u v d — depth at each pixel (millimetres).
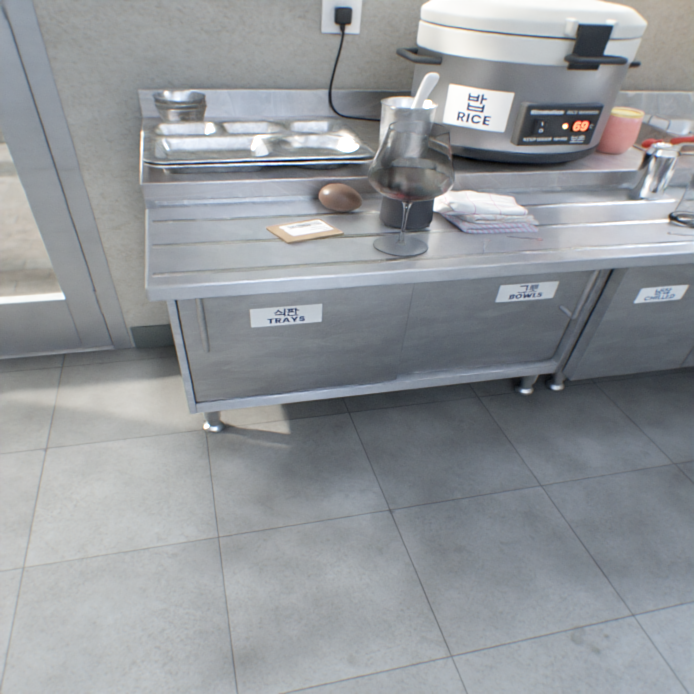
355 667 1117
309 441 1622
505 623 1206
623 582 1299
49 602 1194
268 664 1113
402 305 1402
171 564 1282
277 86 1435
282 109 1451
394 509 1439
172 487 1462
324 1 1311
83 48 1282
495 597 1254
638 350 1669
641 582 1301
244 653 1129
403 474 1537
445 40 1075
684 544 1393
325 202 1048
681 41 1581
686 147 1453
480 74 1070
